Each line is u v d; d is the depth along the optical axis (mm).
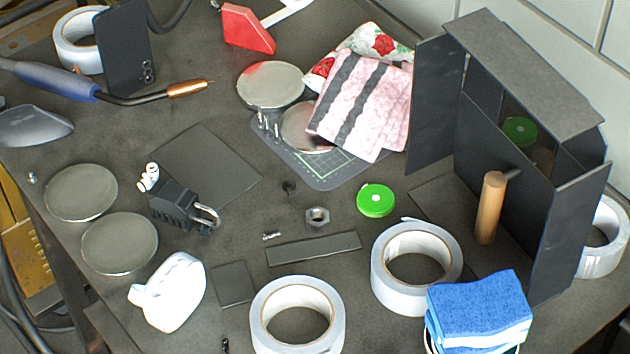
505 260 1172
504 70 967
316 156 1289
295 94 1352
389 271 1172
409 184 1260
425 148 1208
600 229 1202
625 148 1243
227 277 1167
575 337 1103
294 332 1119
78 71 1365
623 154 1252
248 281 1163
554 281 1073
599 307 1128
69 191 1254
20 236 1877
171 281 1068
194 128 1330
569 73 1262
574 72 1252
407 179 1266
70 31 1440
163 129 1336
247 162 1292
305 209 1238
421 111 1146
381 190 1241
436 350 1055
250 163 1291
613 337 1279
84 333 1934
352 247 1191
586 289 1145
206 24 1478
